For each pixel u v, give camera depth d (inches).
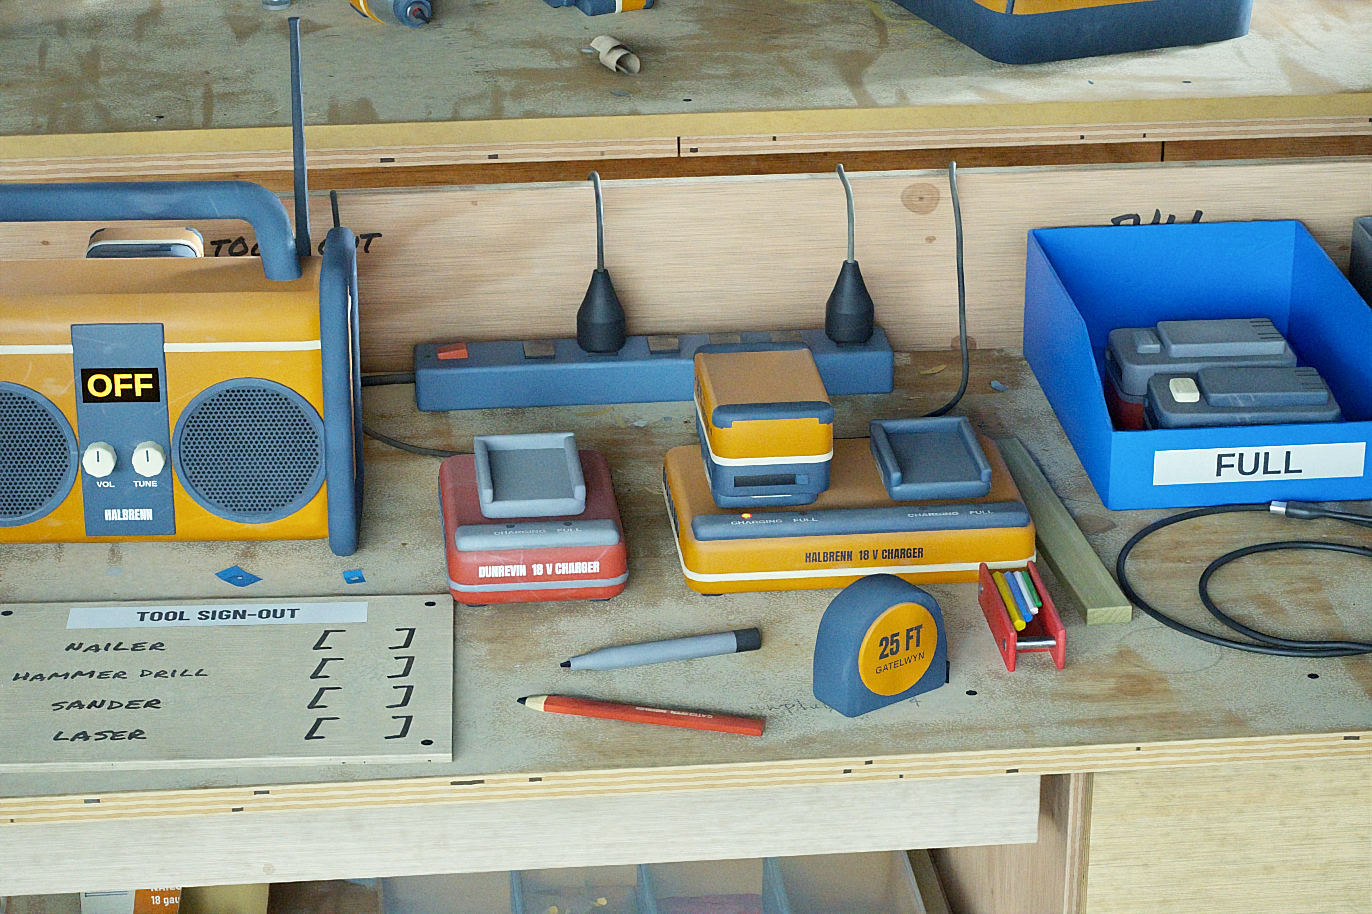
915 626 84.57
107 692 85.28
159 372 90.48
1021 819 85.35
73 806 81.18
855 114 109.05
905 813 84.94
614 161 125.93
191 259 92.83
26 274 91.79
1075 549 92.34
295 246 91.47
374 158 108.13
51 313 90.02
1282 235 105.60
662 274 104.59
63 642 87.76
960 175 104.38
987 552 90.68
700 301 105.06
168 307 90.17
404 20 114.73
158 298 90.35
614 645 88.23
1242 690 85.97
